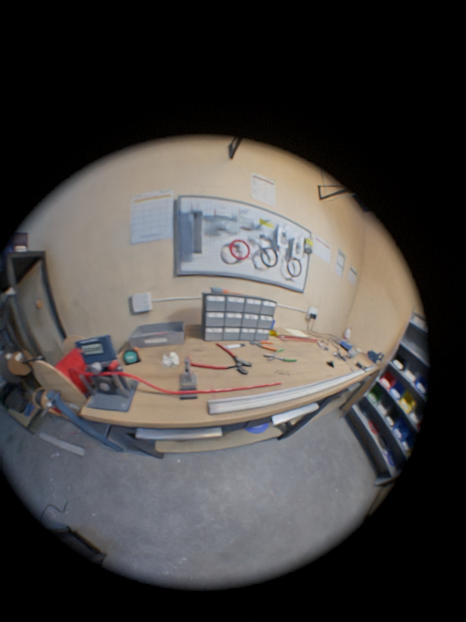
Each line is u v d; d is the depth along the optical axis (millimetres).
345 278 576
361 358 564
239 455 849
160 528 322
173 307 811
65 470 431
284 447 840
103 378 269
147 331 723
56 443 570
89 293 615
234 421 298
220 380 399
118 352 978
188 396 324
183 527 352
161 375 415
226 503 516
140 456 804
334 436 754
